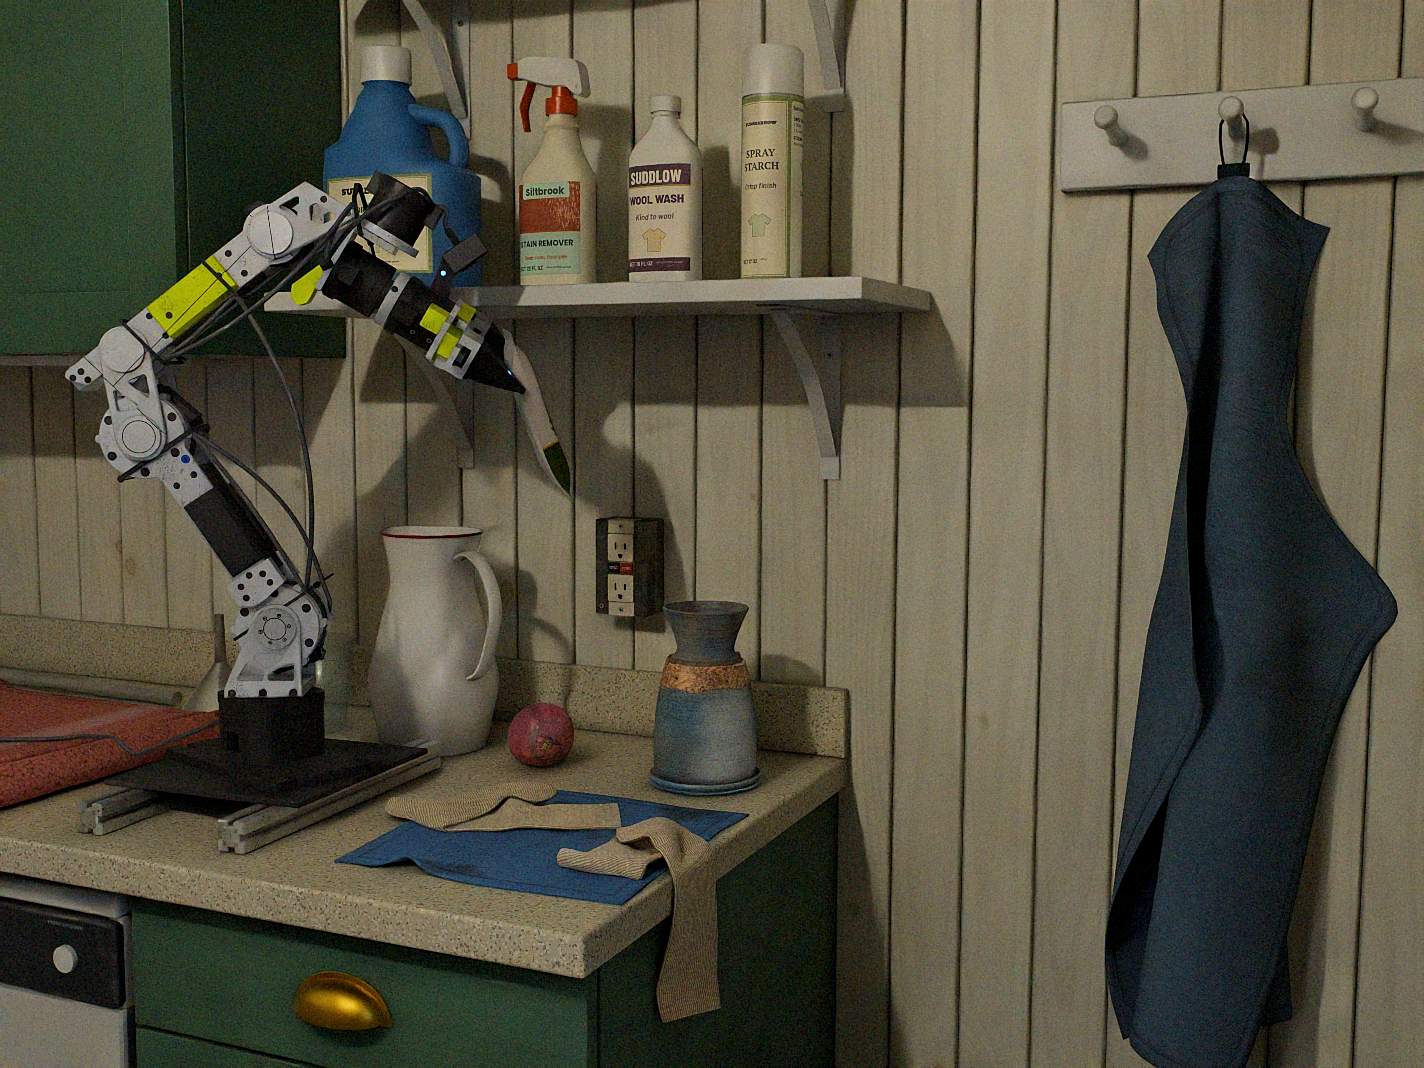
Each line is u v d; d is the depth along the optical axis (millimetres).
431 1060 1262
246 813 1381
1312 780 1491
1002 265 1612
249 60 1777
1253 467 1435
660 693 1585
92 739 1636
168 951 1373
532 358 1857
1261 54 1490
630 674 1819
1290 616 1457
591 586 1851
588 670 1843
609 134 1787
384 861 1326
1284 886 1465
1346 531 1497
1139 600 1585
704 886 1347
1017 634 1641
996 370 1625
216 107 1731
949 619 1671
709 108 1733
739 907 1476
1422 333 1453
